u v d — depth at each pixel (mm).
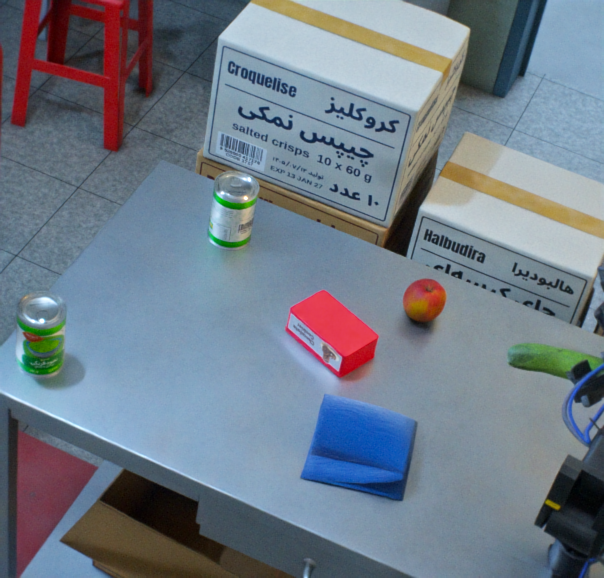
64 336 2127
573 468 1674
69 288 2288
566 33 4600
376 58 2437
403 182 2479
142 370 2189
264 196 2594
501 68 4231
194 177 2520
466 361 2303
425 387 2250
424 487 2109
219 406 2162
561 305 2495
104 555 2437
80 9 3931
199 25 4329
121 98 3771
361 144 2434
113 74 3706
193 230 2424
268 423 2152
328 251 2437
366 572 2044
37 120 3906
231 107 2495
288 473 2091
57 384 2145
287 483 2078
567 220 2524
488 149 2634
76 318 2244
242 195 2341
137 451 2079
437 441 2176
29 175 3744
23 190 3700
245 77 2443
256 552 2120
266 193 2588
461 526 2068
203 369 2209
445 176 2559
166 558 2463
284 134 2484
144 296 2299
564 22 4645
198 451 2095
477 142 2644
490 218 2499
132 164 3834
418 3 3741
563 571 2010
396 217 2567
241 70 2438
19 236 3580
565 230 2506
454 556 2029
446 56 2470
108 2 3574
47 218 3640
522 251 2457
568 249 2472
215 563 2480
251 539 2105
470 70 4278
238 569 2712
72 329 2227
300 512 2045
